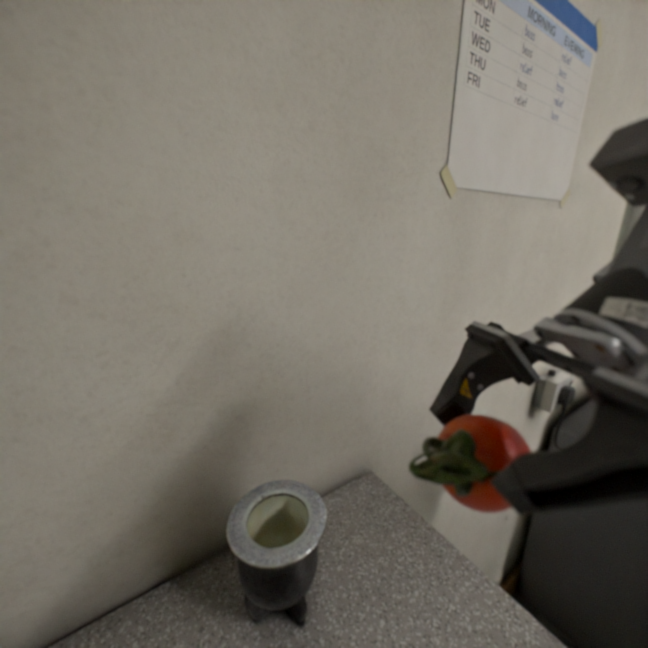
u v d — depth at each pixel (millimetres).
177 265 283
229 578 346
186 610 317
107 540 307
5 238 219
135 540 322
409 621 307
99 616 320
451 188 461
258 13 272
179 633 299
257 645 290
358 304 416
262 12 274
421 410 560
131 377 284
